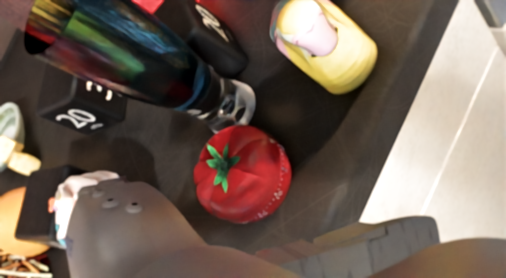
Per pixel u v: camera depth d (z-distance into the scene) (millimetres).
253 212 302
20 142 586
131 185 193
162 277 115
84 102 443
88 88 449
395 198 393
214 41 361
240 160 302
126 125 474
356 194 313
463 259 92
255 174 296
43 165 552
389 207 391
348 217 315
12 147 547
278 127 352
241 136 308
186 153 406
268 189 298
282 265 159
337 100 328
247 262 113
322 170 317
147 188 186
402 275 99
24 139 604
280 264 159
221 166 311
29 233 399
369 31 330
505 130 513
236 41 404
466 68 413
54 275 467
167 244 147
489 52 434
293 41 246
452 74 399
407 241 186
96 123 478
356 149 307
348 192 306
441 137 418
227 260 115
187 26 355
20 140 584
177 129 424
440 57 378
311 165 324
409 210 416
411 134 381
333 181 309
